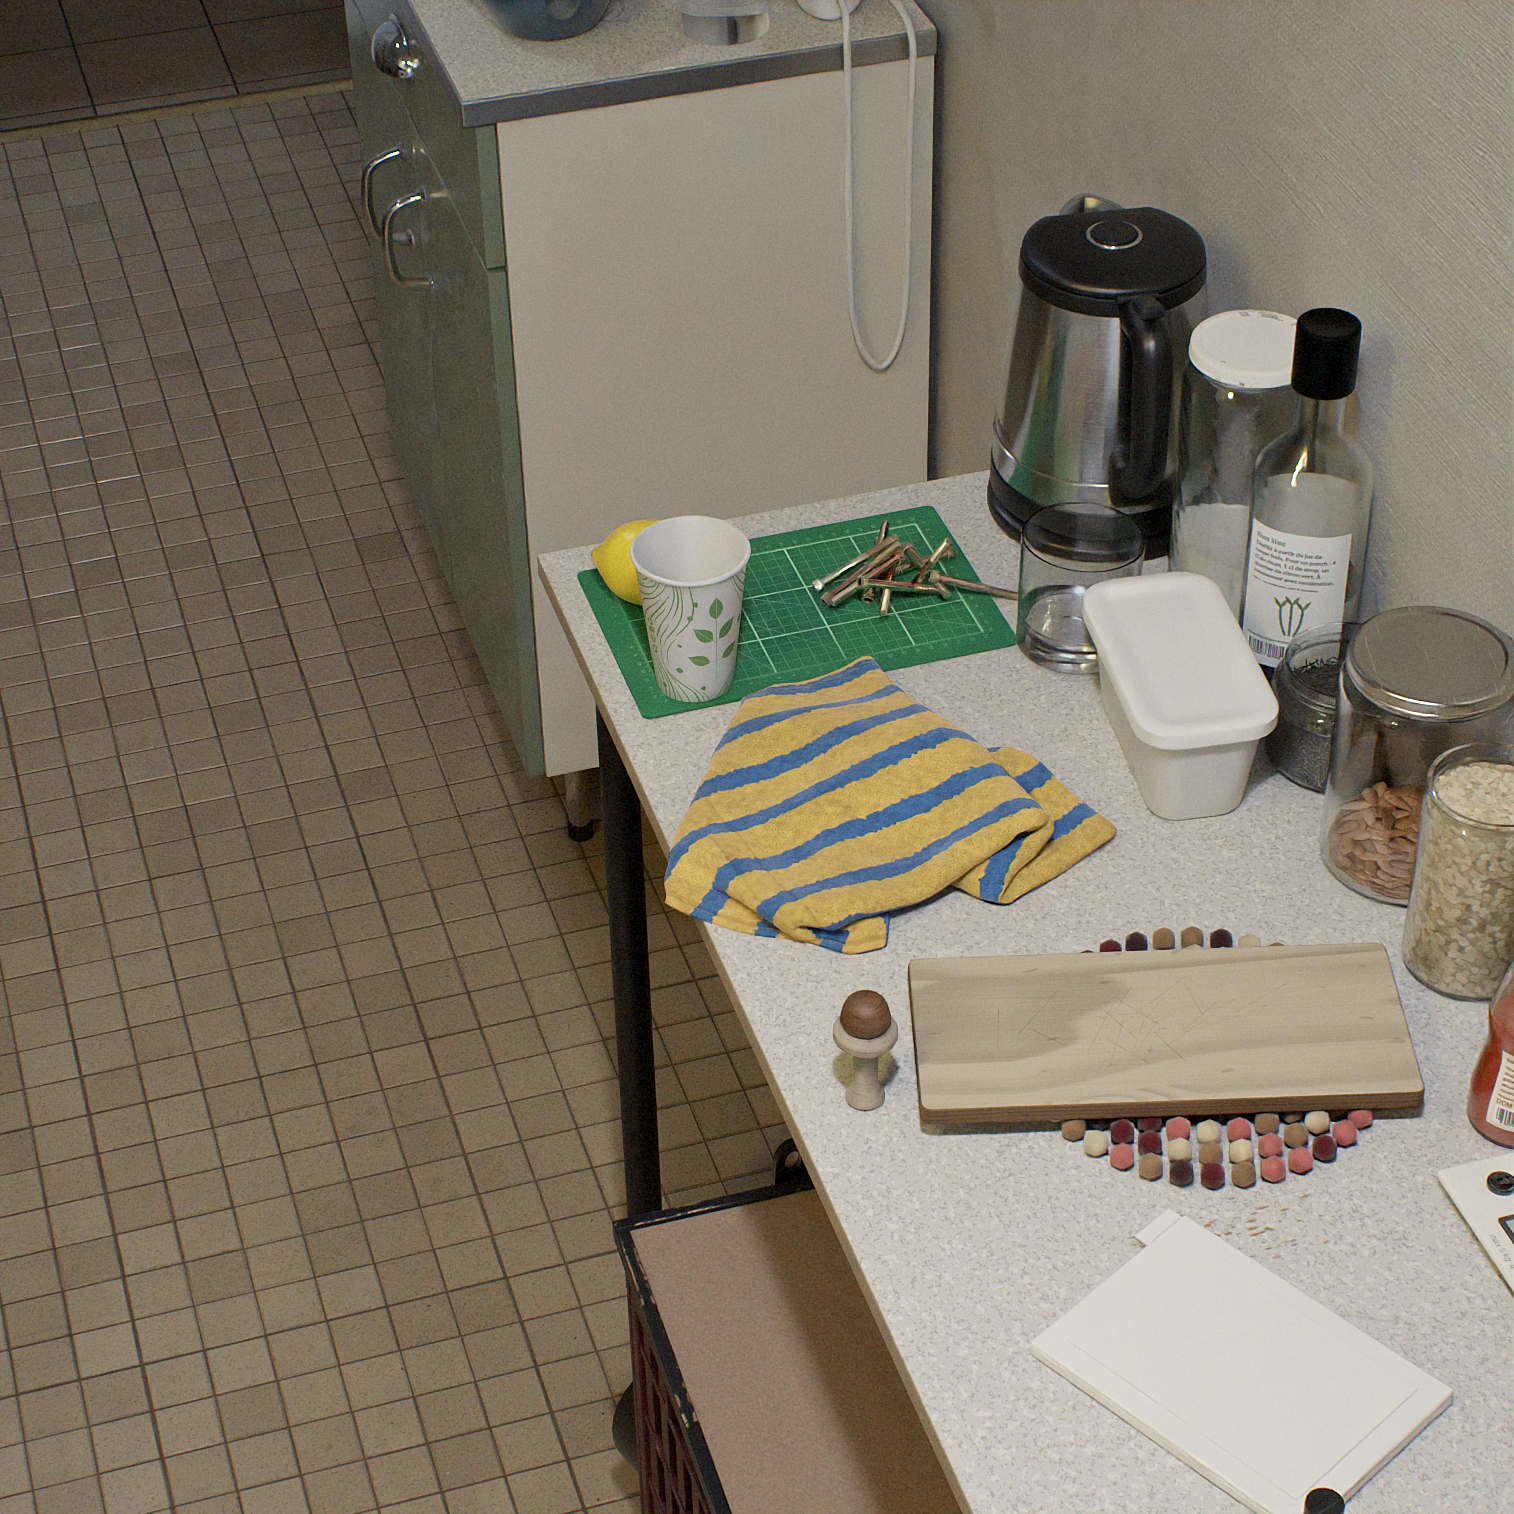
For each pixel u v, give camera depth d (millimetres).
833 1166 1852
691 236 2834
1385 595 2163
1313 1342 1727
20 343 4041
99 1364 2730
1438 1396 1698
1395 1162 1848
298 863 3241
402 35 2961
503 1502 2610
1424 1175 1840
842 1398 2147
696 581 2114
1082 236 2238
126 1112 2967
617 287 2842
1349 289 2121
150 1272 2812
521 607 3023
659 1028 3046
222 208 4306
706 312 2886
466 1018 3059
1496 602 2008
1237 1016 1901
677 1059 3011
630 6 2819
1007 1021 1901
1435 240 1988
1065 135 2570
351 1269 2812
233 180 4367
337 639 3539
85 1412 2691
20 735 3413
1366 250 2085
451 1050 3025
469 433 3068
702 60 2736
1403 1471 1674
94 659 3519
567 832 3273
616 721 2182
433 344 3171
